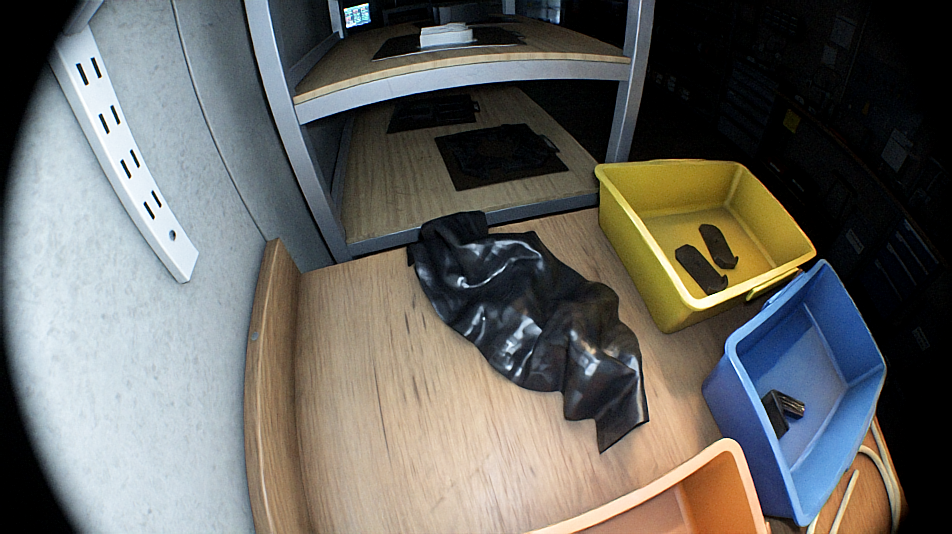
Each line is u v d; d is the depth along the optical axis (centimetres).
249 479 14.2
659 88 313.3
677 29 271.6
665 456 20.4
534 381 24.8
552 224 37.4
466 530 18.0
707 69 237.9
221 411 15.1
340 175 48.2
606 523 17.2
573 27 392.4
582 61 30.6
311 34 48.4
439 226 31.6
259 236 27.9
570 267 32.9
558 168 49.9
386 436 22.8
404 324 29.6
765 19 138.1
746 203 35.6
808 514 8.1
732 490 12.7
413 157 53.6
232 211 22.7
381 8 310.0
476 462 21.6
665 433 21.7
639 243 27.8
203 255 17.5
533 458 21.6
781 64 151.1
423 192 46.9
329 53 41.1
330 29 66.0
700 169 34.6
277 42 19.9
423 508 19.1
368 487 19.9
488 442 22.6
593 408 22.3
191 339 14.3
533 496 19.6
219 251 19.9
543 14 361.2
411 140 57.9
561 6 316.5
